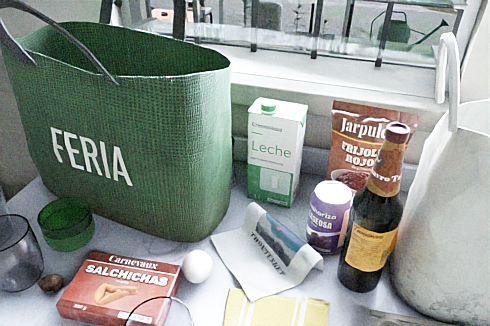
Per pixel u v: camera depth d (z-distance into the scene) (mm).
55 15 838
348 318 564
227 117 608
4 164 1185
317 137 812
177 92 509
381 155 479
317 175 840
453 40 399
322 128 797
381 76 772
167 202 624
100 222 721
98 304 547
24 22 872
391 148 466
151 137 555
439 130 471
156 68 683
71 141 631
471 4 631
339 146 688
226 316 561
